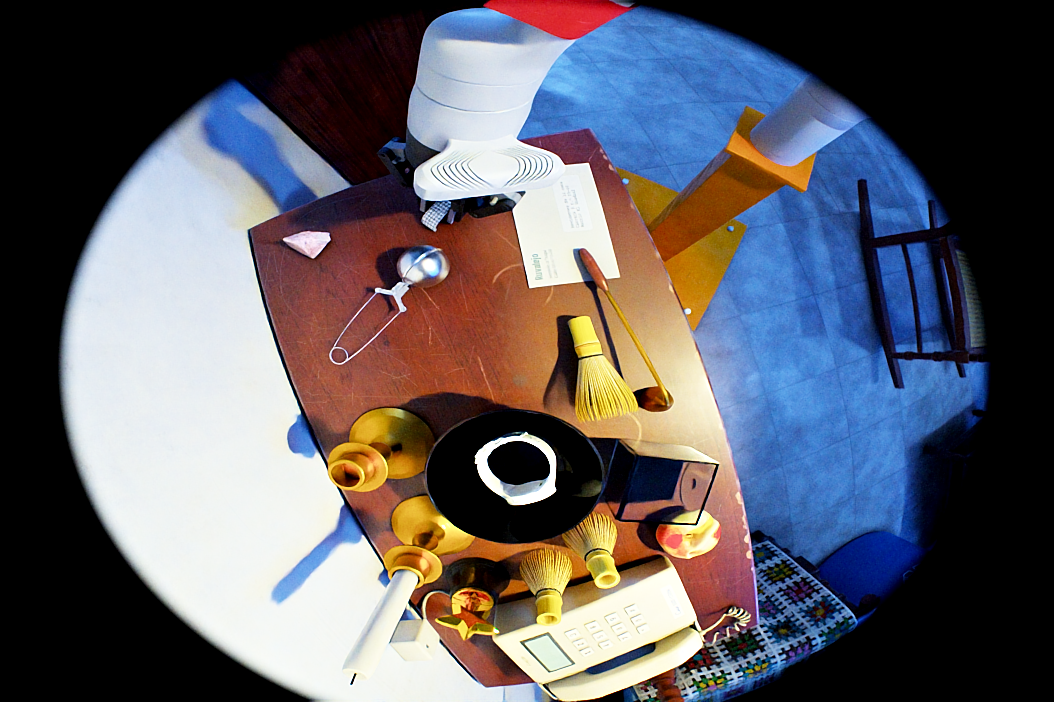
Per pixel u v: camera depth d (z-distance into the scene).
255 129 0.472
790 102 0.340
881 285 1.092
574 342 0.396
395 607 0.246
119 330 0.206
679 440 0.418
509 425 0.395
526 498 0.356
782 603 0.741
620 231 0.408
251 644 0.187
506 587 0.423
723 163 0.535
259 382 0.378
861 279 1.138
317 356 0.416
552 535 0.343
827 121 0.318
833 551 1.189
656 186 1.119
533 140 0.403
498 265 0.410
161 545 0.174
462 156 0.215
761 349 1.154
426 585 0.429
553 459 0.372
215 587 0.198
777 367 1.156
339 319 0.414
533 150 0.225
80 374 0.159
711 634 0.432
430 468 0.347
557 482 0.398
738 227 1.123
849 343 1.150
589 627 0.362
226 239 0.378
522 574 0.427
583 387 0.376
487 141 0.218
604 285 0.393
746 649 0.624
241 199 0.422
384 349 0.415
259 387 0.375
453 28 0.125
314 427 0.420
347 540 0.406
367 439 0.404
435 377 0.416
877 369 1.154
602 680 0.340
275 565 0.276
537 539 0.344
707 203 0.690
